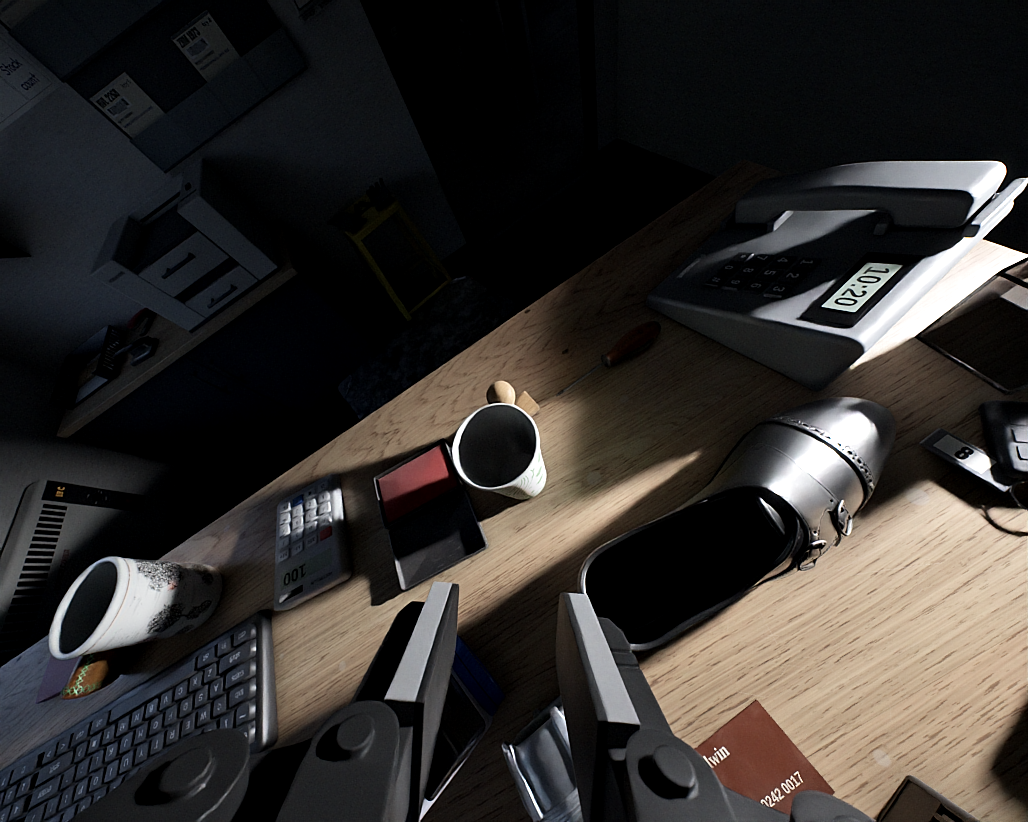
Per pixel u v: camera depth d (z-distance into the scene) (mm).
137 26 1001
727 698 240
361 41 1244
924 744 204
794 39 1095
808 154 1241
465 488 377
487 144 2675
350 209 1496
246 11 1077
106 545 1272
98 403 1306
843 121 1108
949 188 249
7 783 390
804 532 199
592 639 68
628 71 1678
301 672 351
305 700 337
